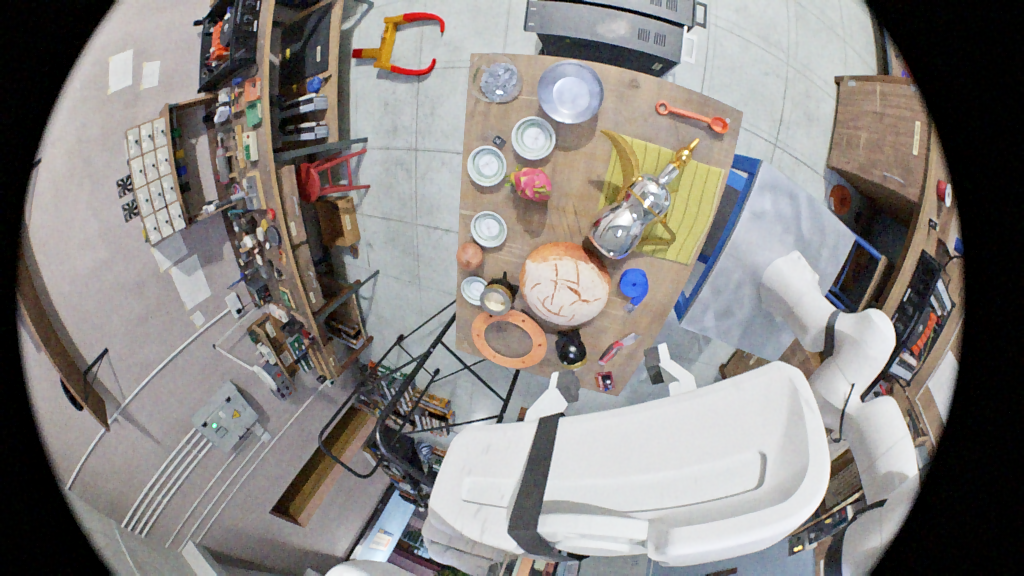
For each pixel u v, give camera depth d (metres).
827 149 0.592
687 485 0.068
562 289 0.621
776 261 0.436
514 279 0.766
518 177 0.556
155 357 0.831
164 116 0.490
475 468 0.134
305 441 2.393
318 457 3.270
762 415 0.064
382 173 1.654
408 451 3.808
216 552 0.895
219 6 0.377
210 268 1.218
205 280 1.192
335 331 2.523
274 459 1.925
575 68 0.421
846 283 0.720
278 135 1.423
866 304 0.416
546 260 0.625
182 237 0.963
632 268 0.630
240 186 1.076
